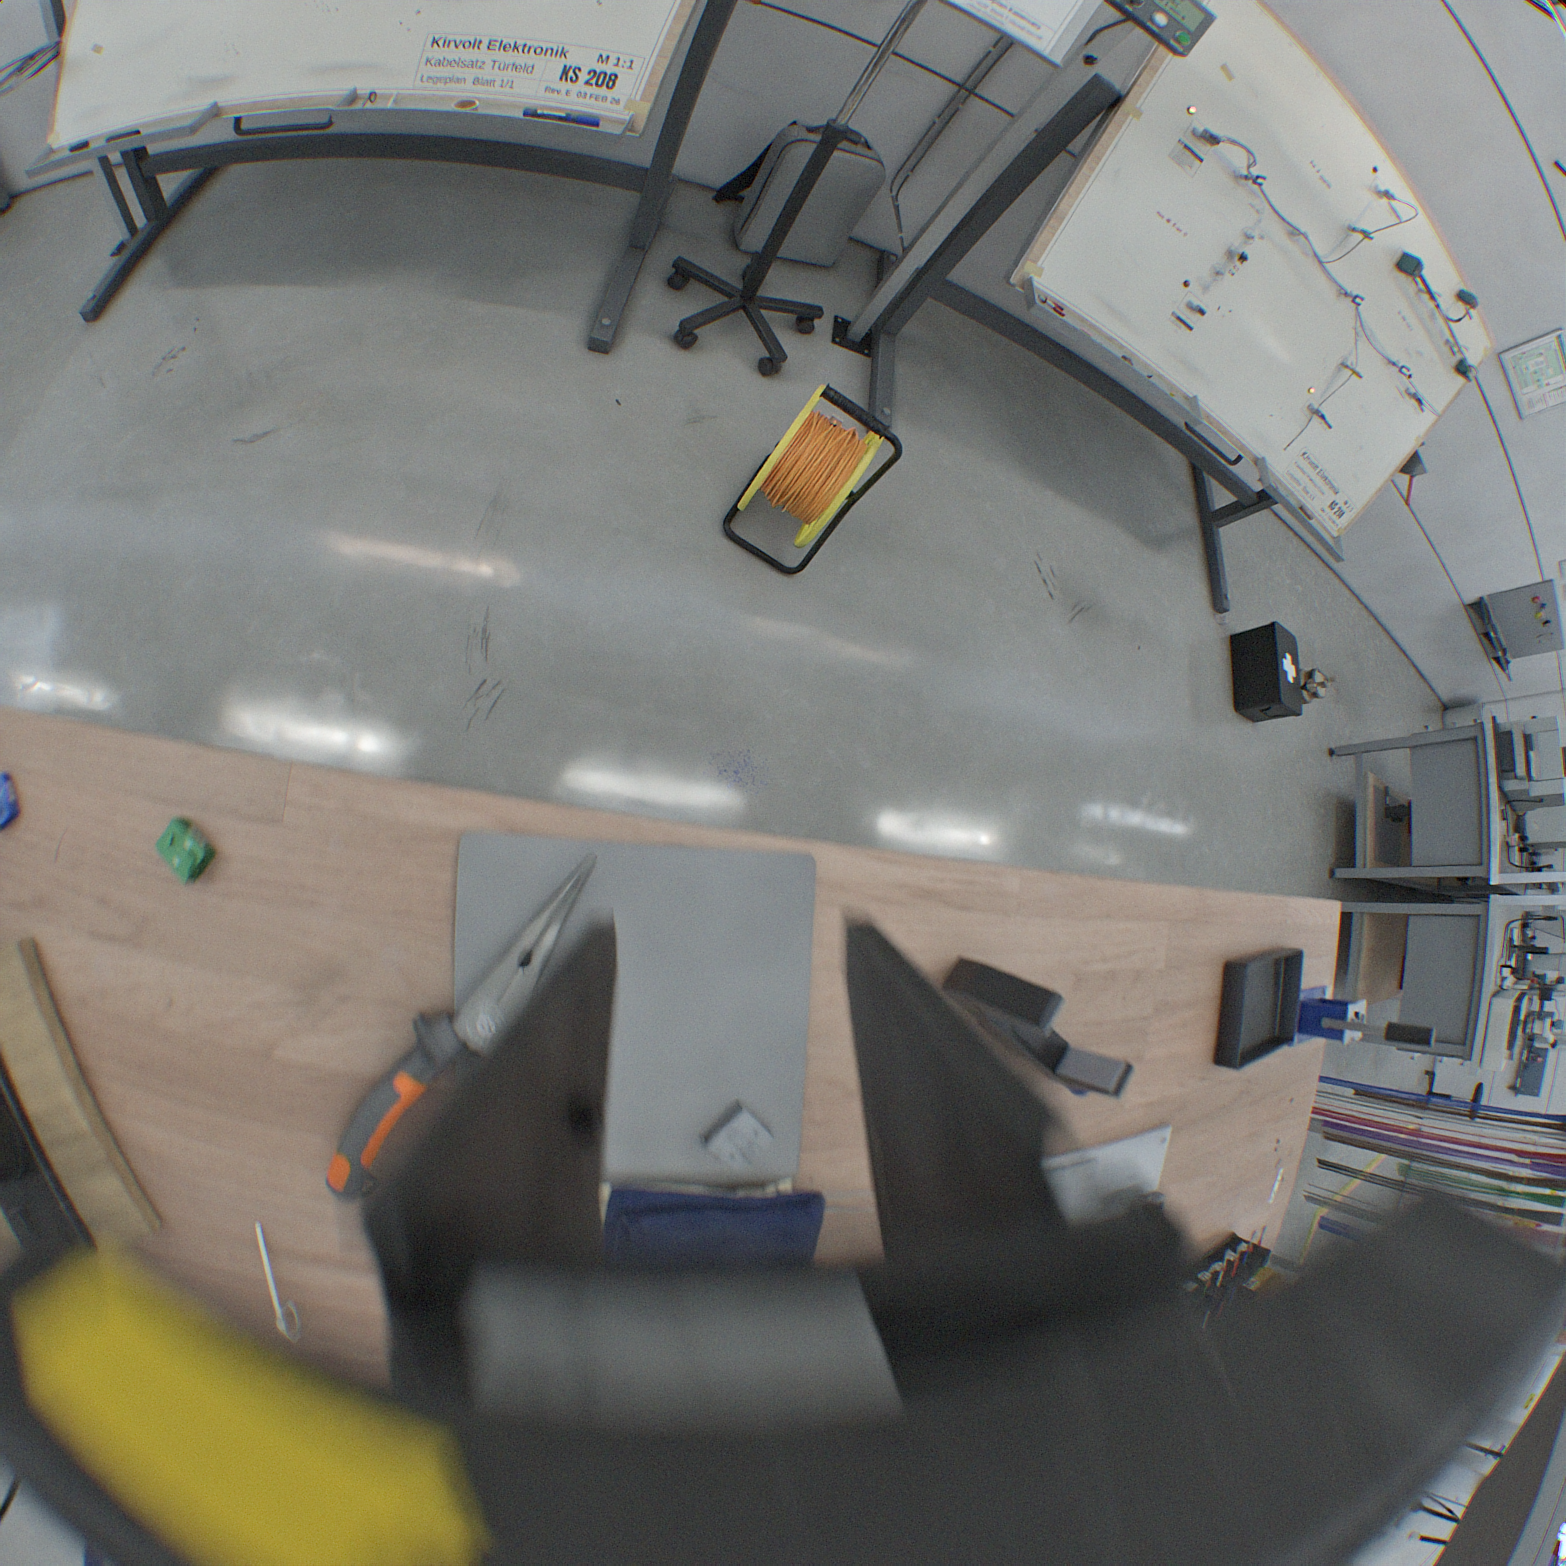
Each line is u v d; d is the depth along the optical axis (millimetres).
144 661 841
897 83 961
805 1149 354
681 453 1290
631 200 1290
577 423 1208
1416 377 968
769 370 1354
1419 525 2000
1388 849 2271
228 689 918
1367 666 2763
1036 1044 383
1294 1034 538
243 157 663
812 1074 359
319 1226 244
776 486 1137
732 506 1311
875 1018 84
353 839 279
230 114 420
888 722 1421
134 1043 215
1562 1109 2023
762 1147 324
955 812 1469
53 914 200
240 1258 219
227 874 251
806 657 1359
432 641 1079
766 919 353
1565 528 1363
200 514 891
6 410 603
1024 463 1683
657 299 1297
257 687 943
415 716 1060
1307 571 2486
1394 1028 455
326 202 962
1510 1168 700
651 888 331
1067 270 958
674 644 1254
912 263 1189
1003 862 1512
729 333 1361
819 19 785
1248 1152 546
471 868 298
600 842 323
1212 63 489
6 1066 158
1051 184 1188
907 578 1476
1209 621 1989
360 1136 244
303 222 942
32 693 714
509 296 1159
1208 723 1918
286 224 922
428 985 287
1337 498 1362
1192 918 504
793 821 1318
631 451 1249
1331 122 494
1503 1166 723
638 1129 316
